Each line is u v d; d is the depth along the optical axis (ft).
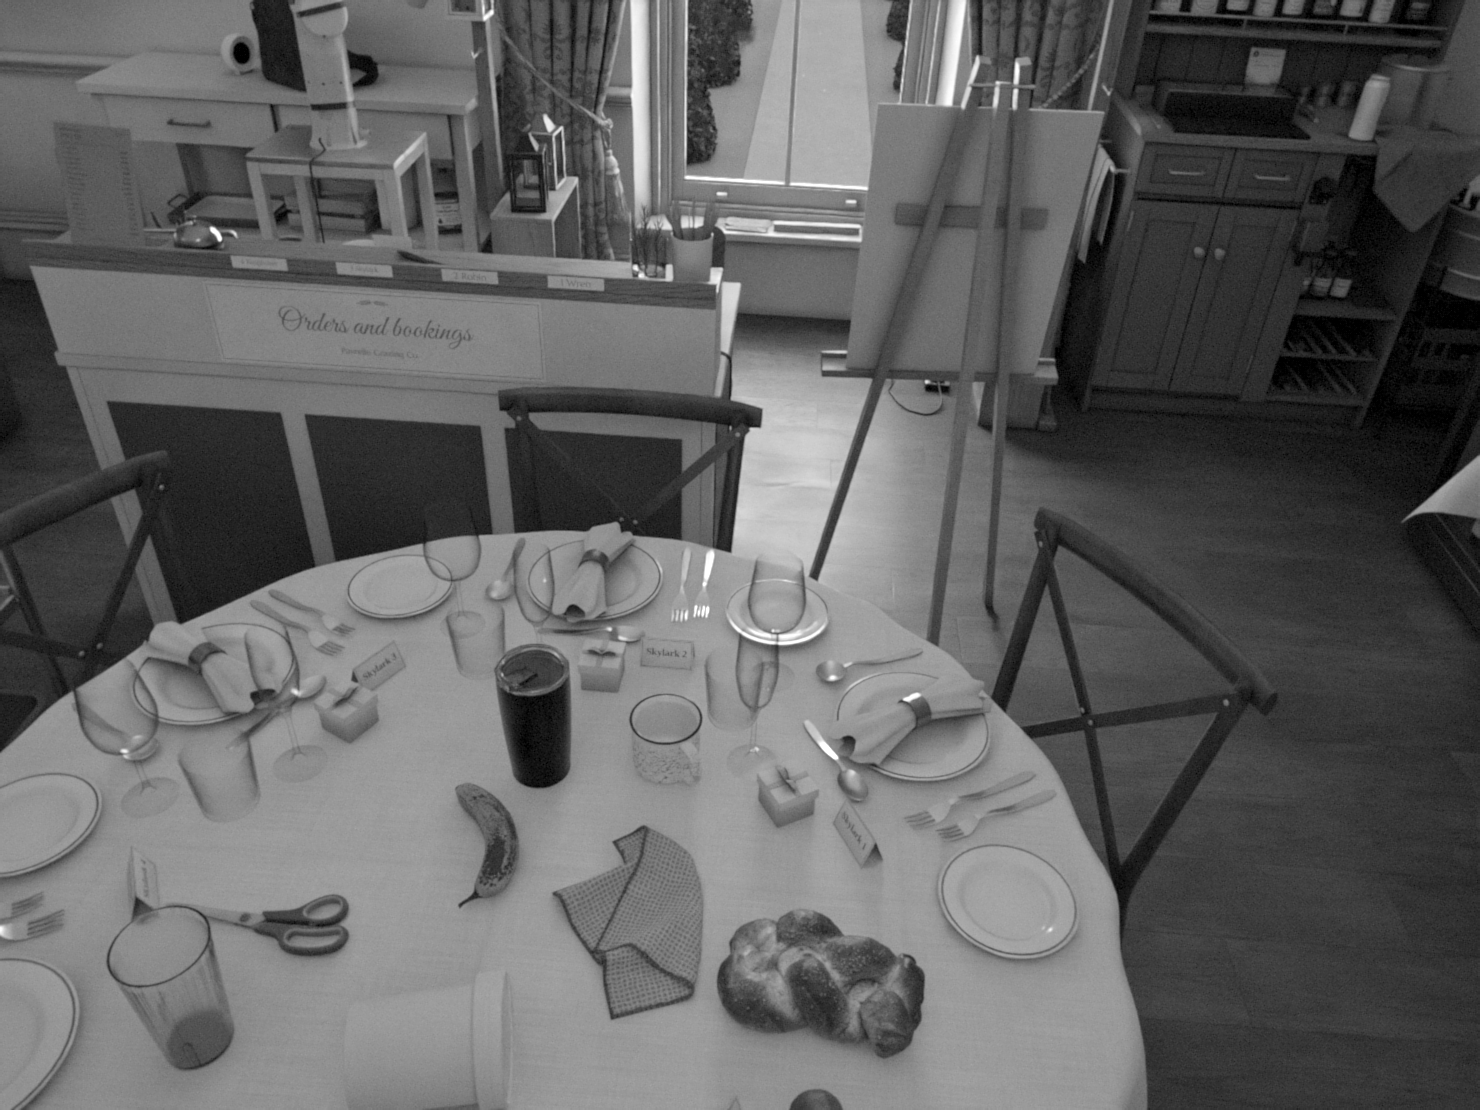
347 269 6.677
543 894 4.278
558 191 12.219
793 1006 3.796
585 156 12.839
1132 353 12.414
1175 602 5.248
